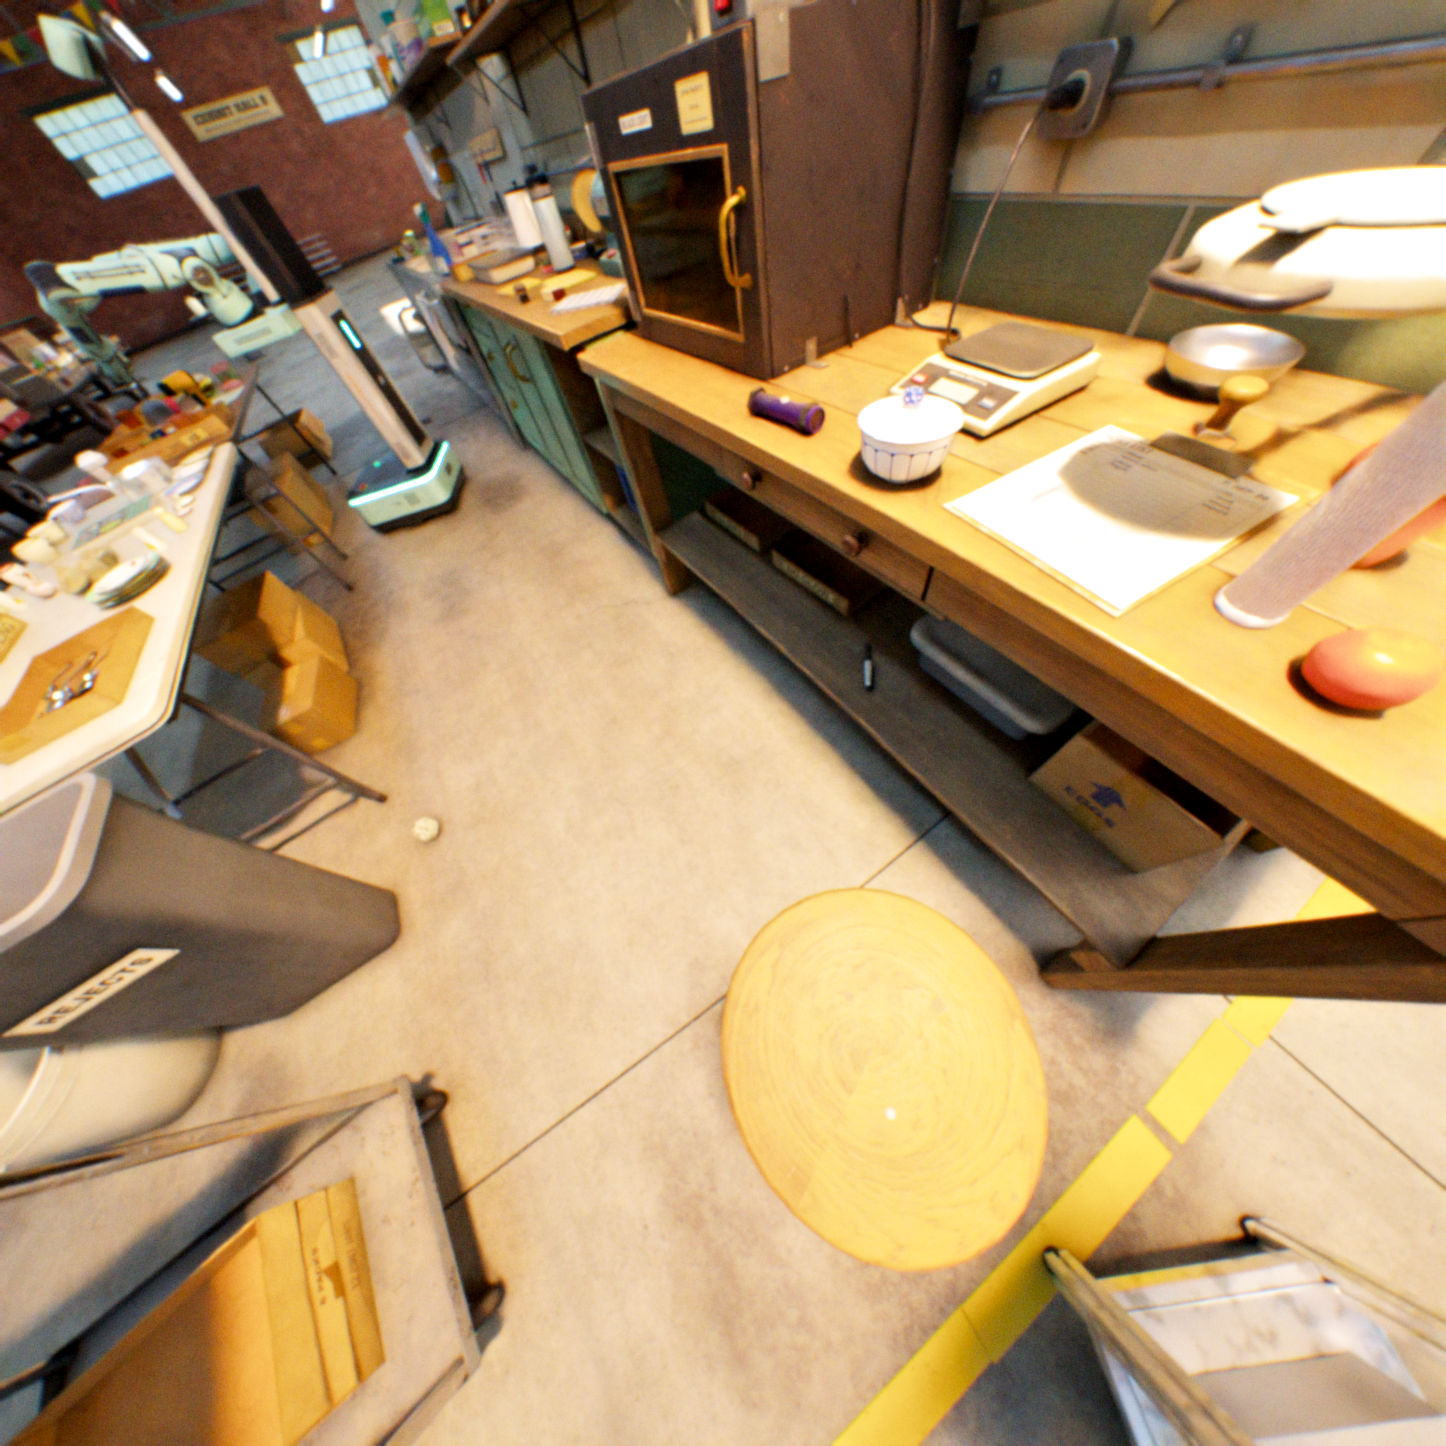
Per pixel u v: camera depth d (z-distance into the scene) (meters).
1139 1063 0.803
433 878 1.288
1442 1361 0.443
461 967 1.134
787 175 0.587
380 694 1.777
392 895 1.259
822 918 0.515
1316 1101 0.728
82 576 1.153
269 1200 0.786
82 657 0.959
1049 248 0.701
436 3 1.609
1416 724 0.298
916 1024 0.443
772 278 0.670
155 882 0.703
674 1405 0.675
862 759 1.258
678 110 0.600
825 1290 0.720
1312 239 0.260
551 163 1.772
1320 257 0.256
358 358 1.951
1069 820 0.796
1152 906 0.699
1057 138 0.620
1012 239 0.733
